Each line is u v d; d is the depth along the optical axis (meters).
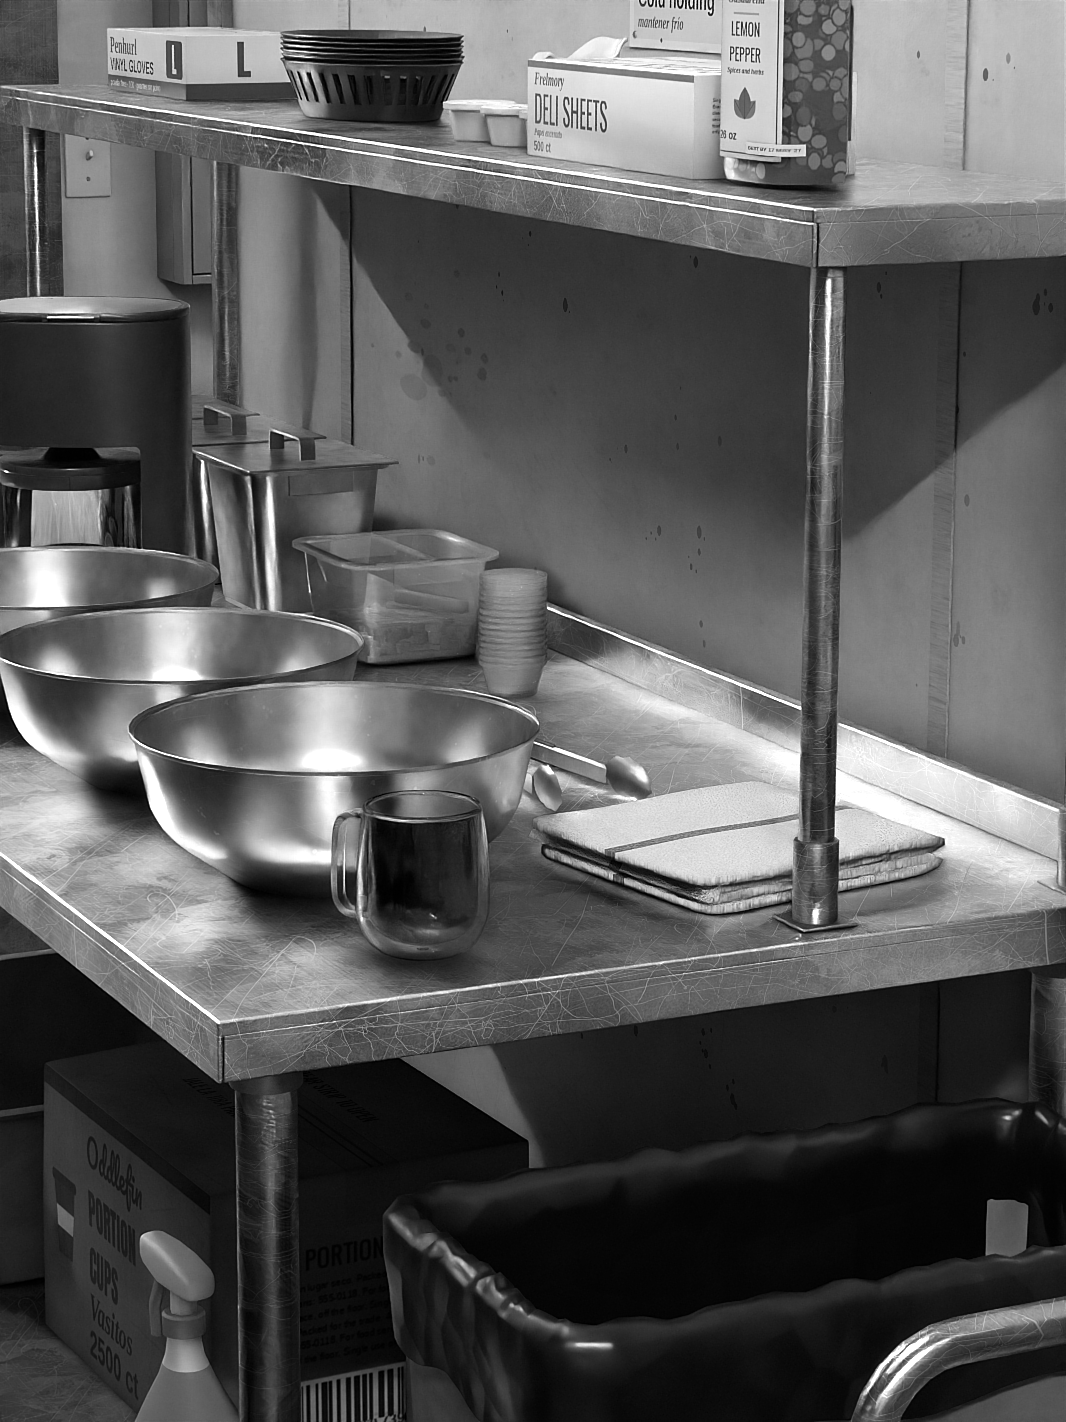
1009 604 2.777
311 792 2.496
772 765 2.986
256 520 3.570
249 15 4.097
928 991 2.933
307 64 3.314
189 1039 2.347
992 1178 2.517
